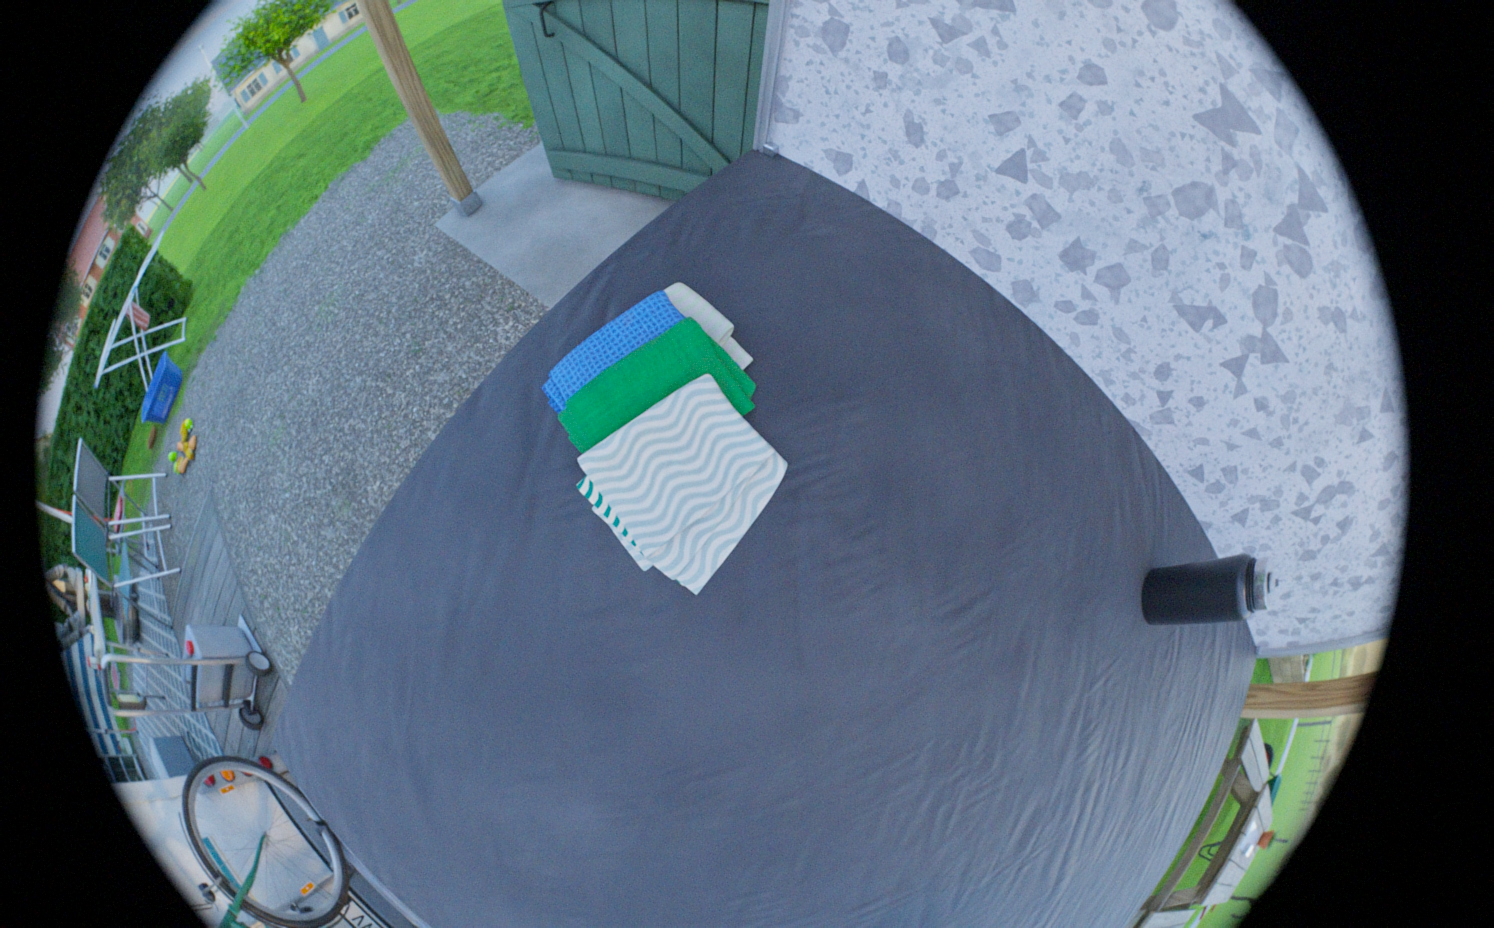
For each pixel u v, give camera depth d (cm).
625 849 31.3
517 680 35.8
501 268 147.1
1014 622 39.0
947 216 47.7
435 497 40.2
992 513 42.3
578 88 109.0
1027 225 39.7
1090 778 32.6
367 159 180.1
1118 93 16.8
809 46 36.5
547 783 32.9
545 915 27.2
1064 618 39.1
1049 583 40.3
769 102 47.0
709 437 41.8
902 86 35.0
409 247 151.9
